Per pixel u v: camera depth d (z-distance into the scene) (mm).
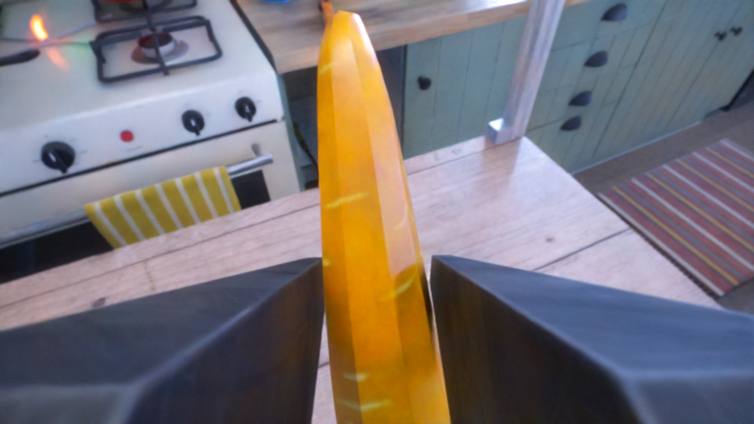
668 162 1977
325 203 107
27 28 882
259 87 768
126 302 53
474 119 1255
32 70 759
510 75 1199
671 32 1421
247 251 528
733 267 1552
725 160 1974
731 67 1796
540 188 606
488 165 641
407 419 93
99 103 683
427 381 98
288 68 833
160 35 798
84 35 858
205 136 784
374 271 98
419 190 604
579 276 501
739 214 1735
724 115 2242
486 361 57
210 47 820
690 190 1834
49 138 663
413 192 601
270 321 56
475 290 63
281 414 61
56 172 703
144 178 777
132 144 730
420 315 102
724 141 2074
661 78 1592
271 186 930
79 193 739
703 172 1916
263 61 780
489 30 1054
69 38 849
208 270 508
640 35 1353
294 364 71
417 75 1045
